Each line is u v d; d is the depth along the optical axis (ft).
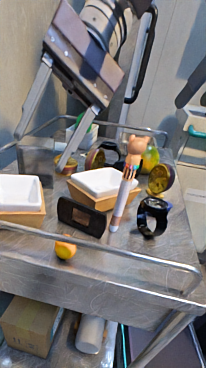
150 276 0.975
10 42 1.716
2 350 2.662
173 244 1.168
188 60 3.948
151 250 1.112
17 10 1.699
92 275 0.946
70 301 1.244
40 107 2.532
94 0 0.817
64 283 1.137
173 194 1.630
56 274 0.981
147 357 1.335
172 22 3.686
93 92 0.948
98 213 1.041
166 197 1.581
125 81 2.369
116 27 0.854
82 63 0.894
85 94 0.986
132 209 1.405
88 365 2.628
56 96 2.917
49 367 2.570
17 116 2.097
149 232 1.209
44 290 1.233
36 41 2.082
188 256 1.105
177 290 0.929
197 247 4.836
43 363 2.596
